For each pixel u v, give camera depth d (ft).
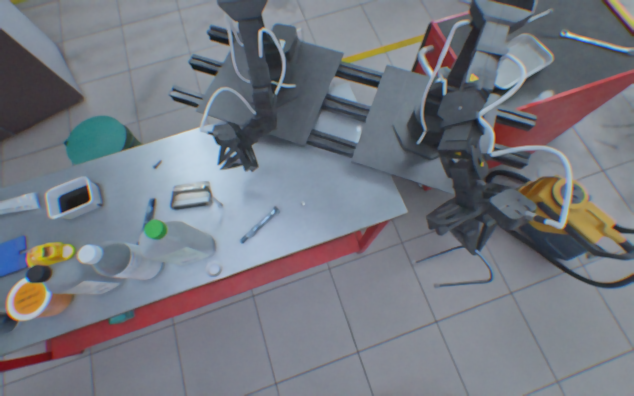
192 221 3.039
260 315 5.504
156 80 7.203
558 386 5.053
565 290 5.523
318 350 5.303
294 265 5.129
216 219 3.040
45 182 3.209
